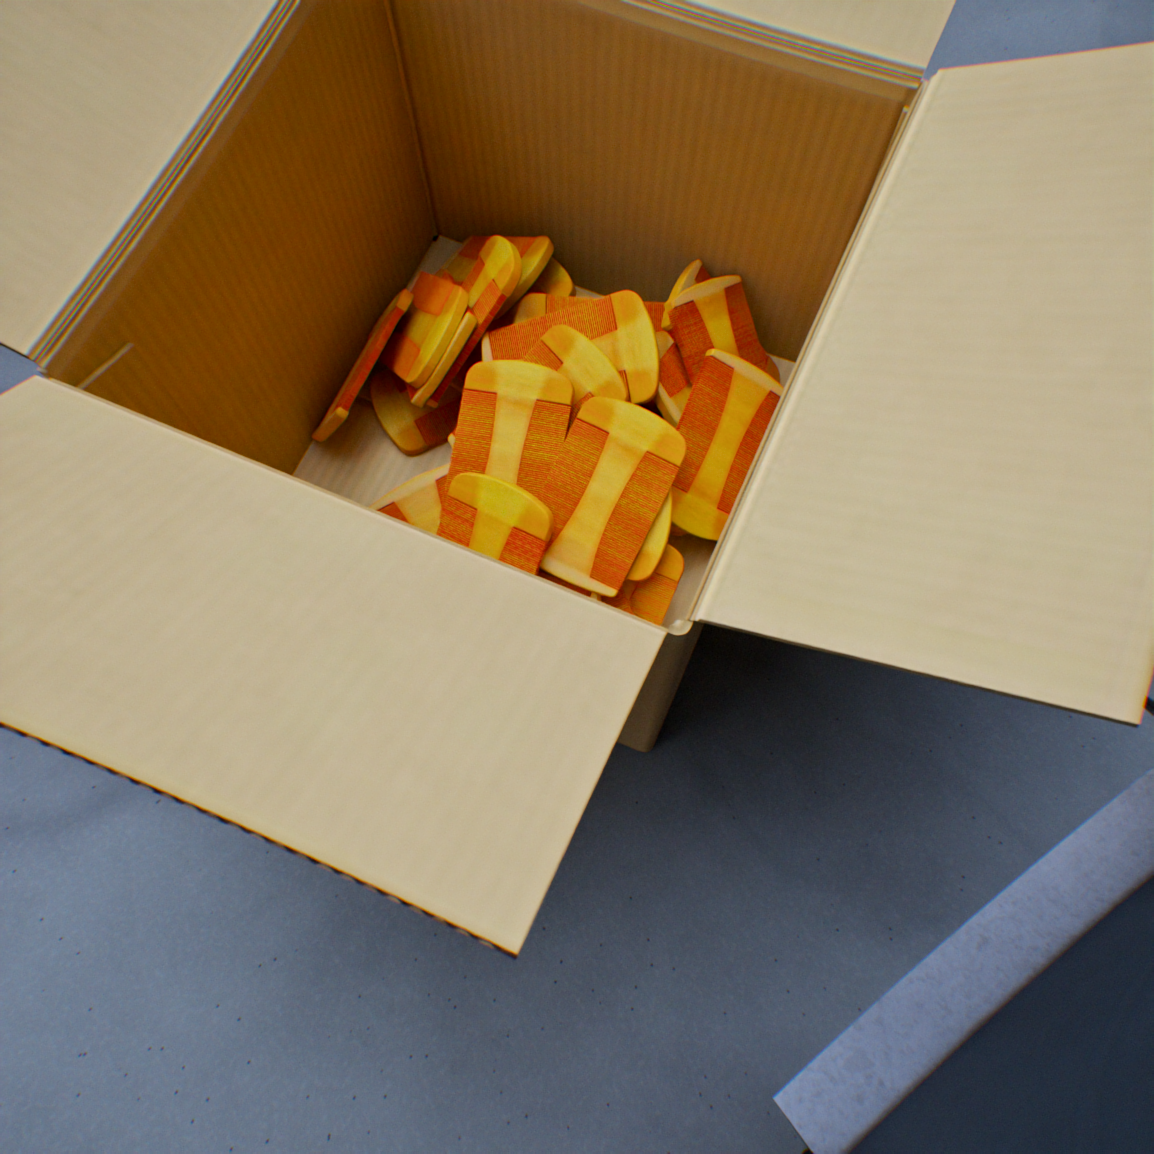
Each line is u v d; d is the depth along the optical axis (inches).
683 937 18.59
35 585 11.56
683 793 19.54
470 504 18.60
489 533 18.57
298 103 17.47
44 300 14.40
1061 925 18.52
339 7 17.68
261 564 12.35
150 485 13.02
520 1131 17.55
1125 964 15.57
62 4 15.51
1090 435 11.90
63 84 15.22
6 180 14.68
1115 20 26.31
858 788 19.54
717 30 16.59
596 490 18.65
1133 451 11.62
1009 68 15.18
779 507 12.98
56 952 18.76
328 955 18.60
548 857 10.12
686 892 18.87
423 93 20.47
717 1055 17.91
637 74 17.85
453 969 18.46
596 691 11.78
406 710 11.12
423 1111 17.68
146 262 15.35
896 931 18.61
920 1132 15.42
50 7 15.45
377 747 10.72
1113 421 11.88
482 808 10.39
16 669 10.73
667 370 19.96
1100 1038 13.91
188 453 13.58
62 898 19.08
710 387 19.63
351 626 11.87
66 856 19.35
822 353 13.95
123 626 11.34
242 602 11.86
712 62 17.04
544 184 21.17
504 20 18.12
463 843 10.07
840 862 19.04
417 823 10.15
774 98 17.13
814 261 19.87
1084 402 12.13
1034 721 19.99
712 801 19.47
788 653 20.55
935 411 12.82
